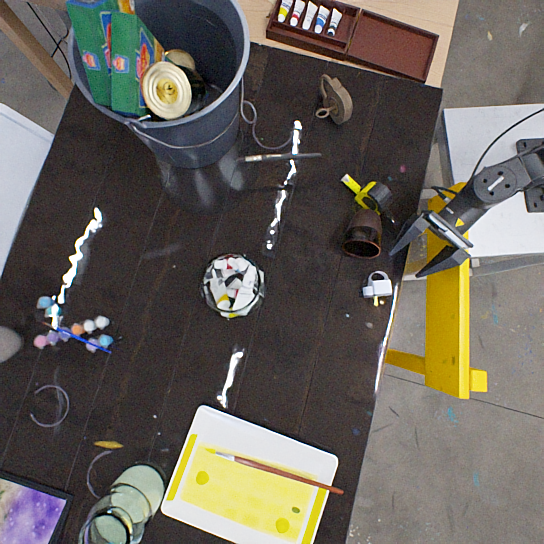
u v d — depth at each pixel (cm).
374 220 65.6
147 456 65.9
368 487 135.9
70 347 68.7
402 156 74.9
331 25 79.7
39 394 67.4
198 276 70.9
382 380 141.7
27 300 70.0
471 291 147.1
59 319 69.5
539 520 134.5
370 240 63.1
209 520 63.3
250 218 72.7
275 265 71.3
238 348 68.9
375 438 138.5
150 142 62.7
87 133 75.2
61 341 68.9
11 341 63.4
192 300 70.2
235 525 63.5
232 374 68.2
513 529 134.0
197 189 73.6
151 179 73.8
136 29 44.8
